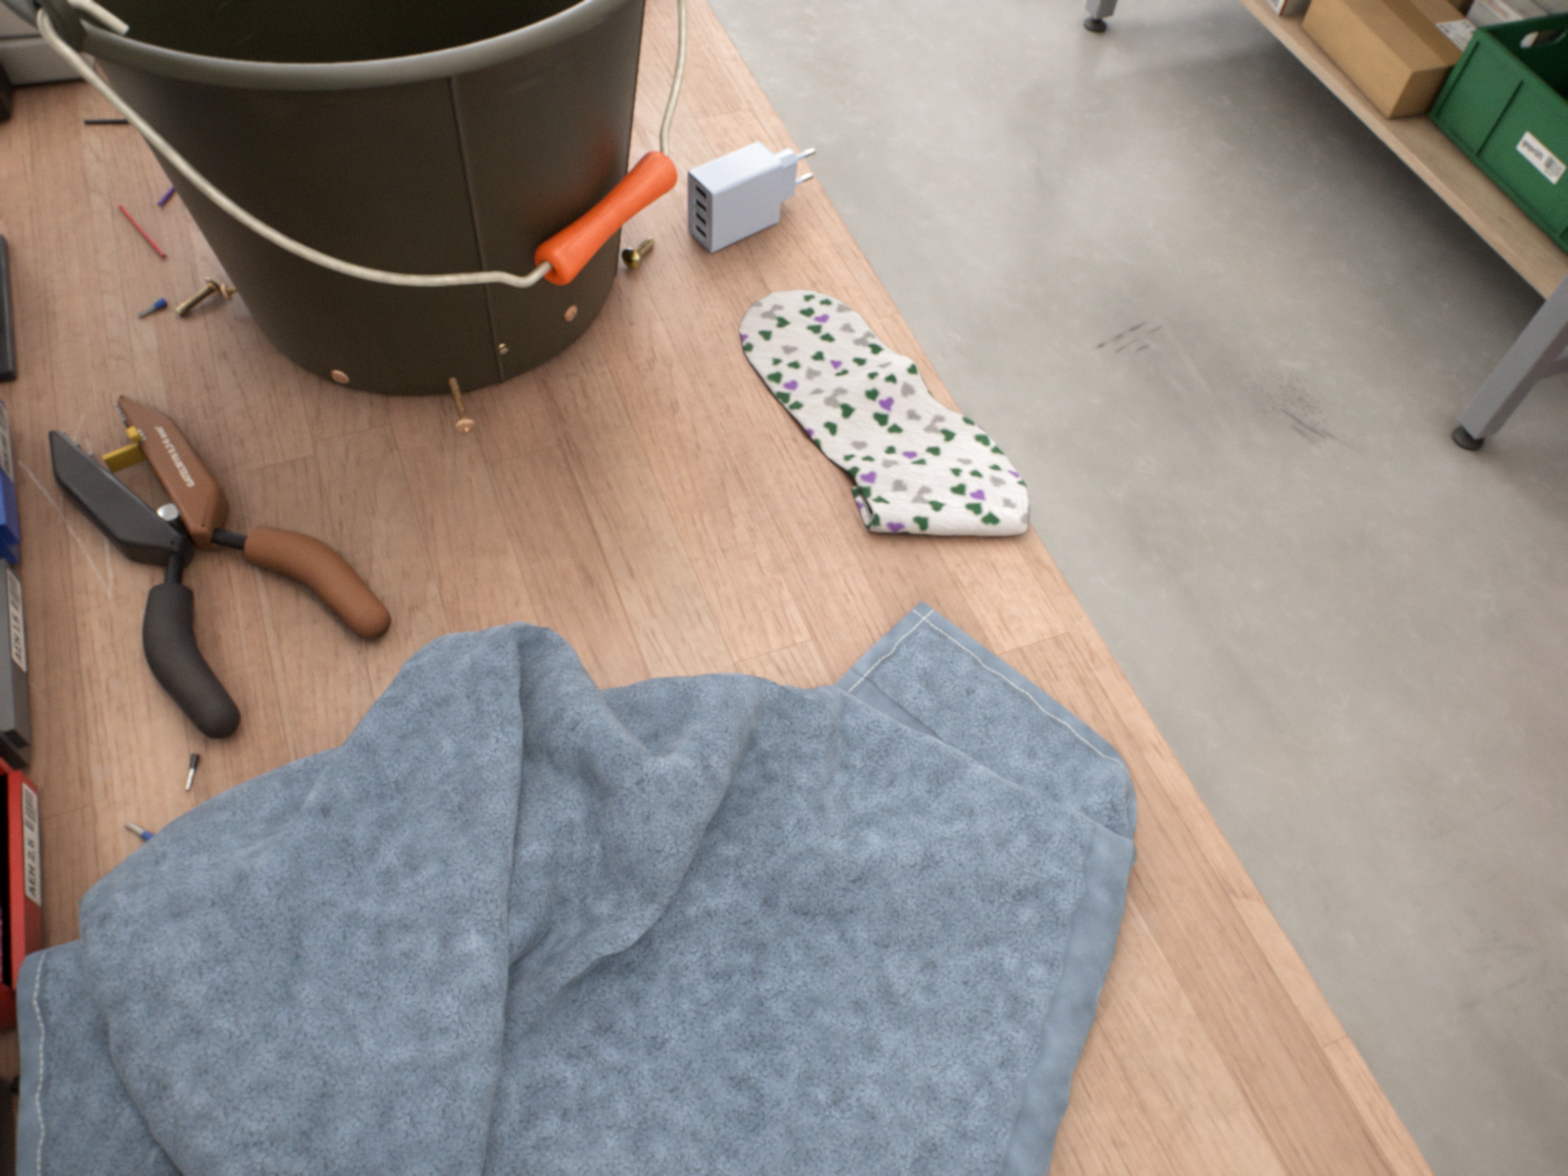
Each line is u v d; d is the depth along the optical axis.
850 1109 0.494
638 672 0.607
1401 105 2.059
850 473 0.678
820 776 0.556
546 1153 0.478
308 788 0.538
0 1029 0.488
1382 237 2.216
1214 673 1.669
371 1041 0.473
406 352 0.660
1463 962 1.461
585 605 0.627
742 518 0.665
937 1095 0.498
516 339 0.681
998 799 0.556
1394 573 1.785
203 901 0.479
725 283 0.768
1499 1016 1.427
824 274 0.778
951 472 0.678
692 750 0.527
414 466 0.671
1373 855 1.532
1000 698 0.606
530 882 0.514
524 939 0.511
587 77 0.573
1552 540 1.838
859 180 2.218
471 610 0.621
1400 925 1.482
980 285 2.080
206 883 0.487
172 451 0.641
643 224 0.794
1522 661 1.711
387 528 0.647
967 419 0.710
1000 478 0.681
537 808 0.529
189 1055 0.450
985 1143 0.482
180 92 0.519
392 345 0.655
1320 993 0.537
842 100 2.351
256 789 0.534
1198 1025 0.526
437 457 0.676
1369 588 1.767
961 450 0.697
